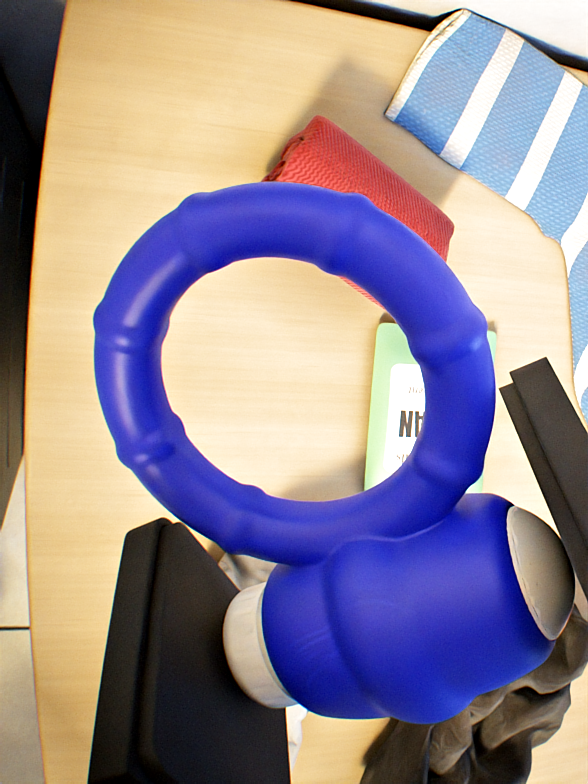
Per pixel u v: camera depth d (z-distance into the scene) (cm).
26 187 85.0
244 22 36.4
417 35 41.0
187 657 8.5
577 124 45.9
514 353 45.8
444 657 8.3
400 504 8.6
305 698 8.8
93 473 34.9
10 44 49.1
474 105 42.6
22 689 106.6
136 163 34.7
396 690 8.2
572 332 47.4
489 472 45.7
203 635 9.2
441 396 8.1
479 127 42.8
